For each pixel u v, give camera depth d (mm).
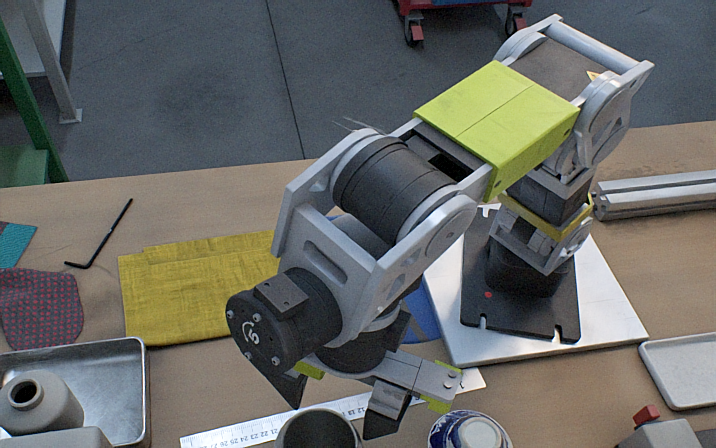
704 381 717
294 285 381
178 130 2213
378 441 666
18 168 1789
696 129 989
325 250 384
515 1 2503
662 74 2492
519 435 674
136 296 766
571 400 701
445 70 2468
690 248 840
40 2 2307
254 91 2356
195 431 667
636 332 742
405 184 363
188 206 861
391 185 365
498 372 719
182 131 2210
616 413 693
